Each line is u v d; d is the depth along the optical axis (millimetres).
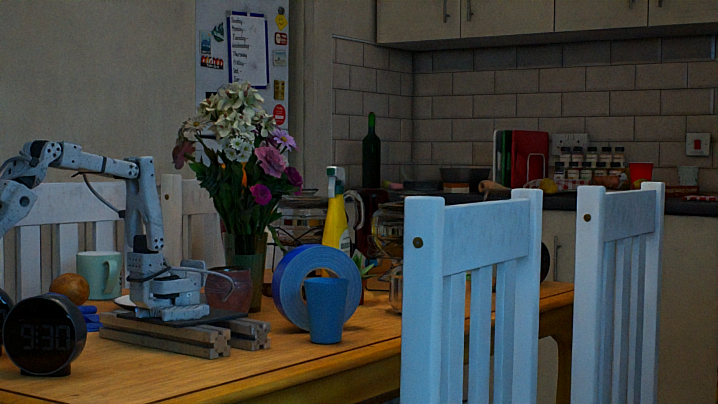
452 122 4353
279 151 2010
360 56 4084
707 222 3200
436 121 4392
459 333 1322
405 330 1232
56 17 2787
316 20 3815
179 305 1576
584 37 3877
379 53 4204
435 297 1221
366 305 2013
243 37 3577
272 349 1551
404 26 4080
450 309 1294
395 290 1876
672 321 3272
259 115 1893
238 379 1351
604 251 1817
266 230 2233
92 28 2897
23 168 1371
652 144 3880
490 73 4244
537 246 1553
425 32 4028
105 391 1269
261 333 1546
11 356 1349
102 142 2944
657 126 3867
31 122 2728
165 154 3163
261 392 1353
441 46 4235
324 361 1483
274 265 2789
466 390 3694
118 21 2980
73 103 2848
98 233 2248
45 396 1241
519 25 3806
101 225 2254
